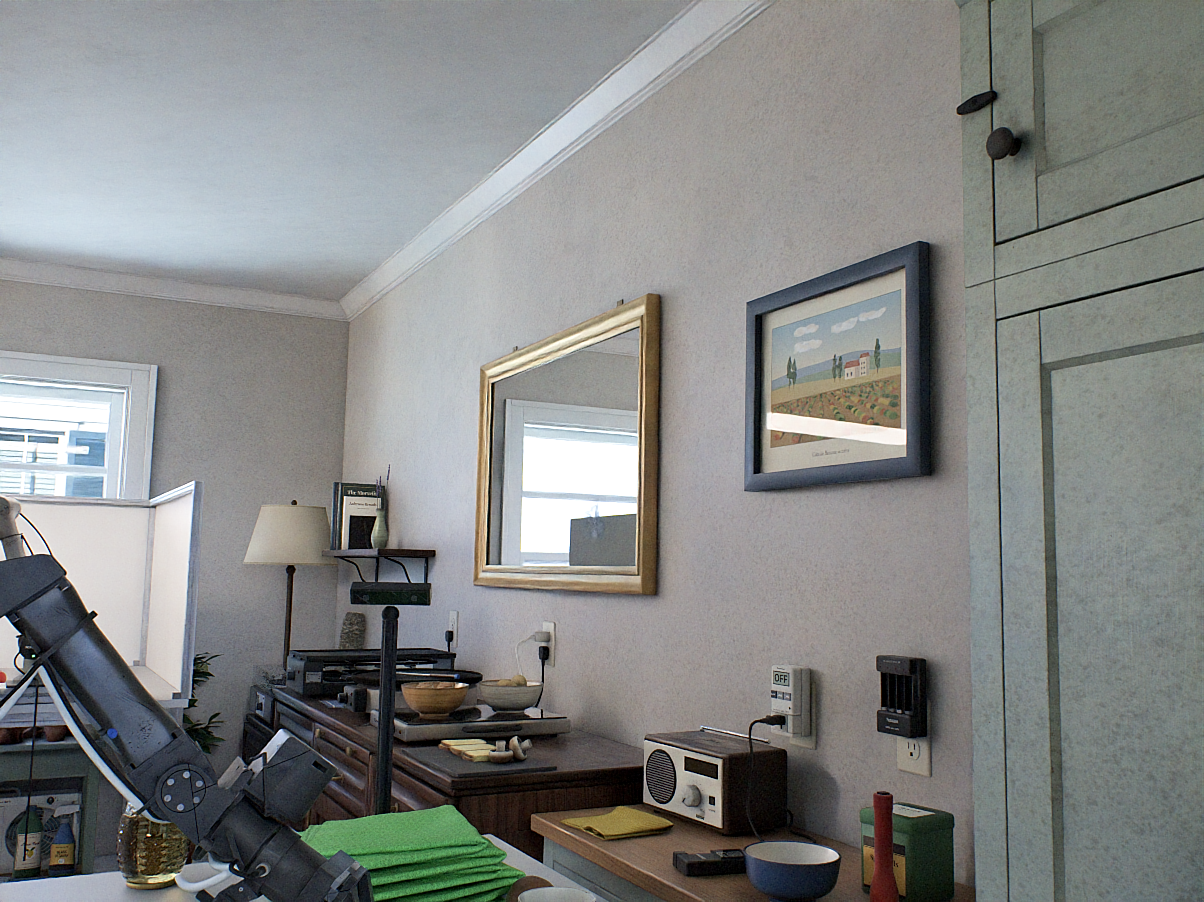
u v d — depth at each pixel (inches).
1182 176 35.98
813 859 59.29
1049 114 41.35
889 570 68.37
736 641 82.50
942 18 67.59
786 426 77.89
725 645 83.75
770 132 83.17
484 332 134.56
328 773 40.98
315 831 56.85
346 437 191.33
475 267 139.04
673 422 92.93
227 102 110.79
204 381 182.80
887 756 67.39
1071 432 39.42
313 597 187.73
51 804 161.88
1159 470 36.24
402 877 50.62
